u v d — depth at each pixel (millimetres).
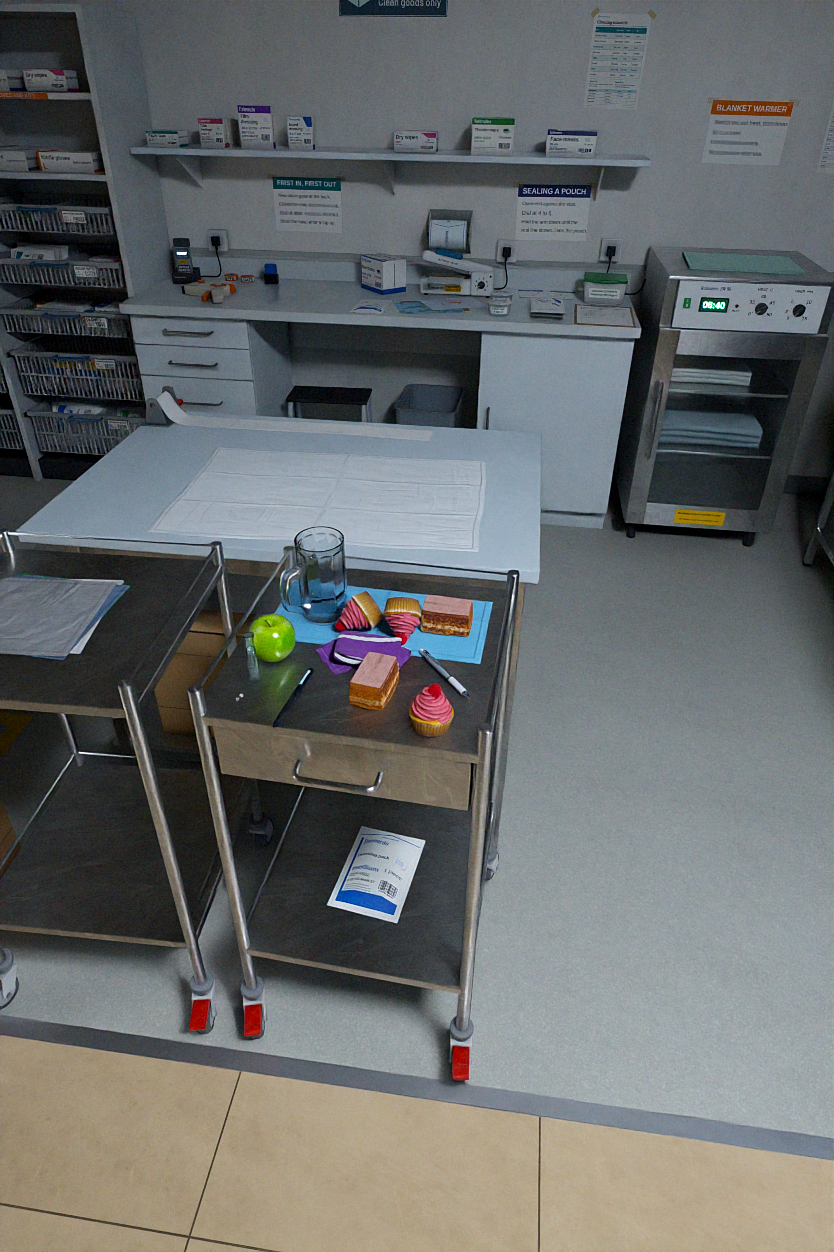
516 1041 1639
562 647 2787
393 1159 1457
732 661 2732
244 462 1960
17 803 2158
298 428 2156
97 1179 1425
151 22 3132
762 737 2415
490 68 3068
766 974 1770
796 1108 1539
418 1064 1599
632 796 2208
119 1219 1375
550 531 3508
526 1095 1550
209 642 1959
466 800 1188
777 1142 1487
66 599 1430
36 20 3162
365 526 1687
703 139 3103
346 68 3131
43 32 3182
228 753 1229
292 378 3876
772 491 3182
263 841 2009
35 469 3845
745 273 2844
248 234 3529
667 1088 1566
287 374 3782
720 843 2075
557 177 3243
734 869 2006
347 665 1279
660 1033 1657
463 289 3309
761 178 3150
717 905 1918
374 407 3903
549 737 2403
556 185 3256
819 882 1977
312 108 3223
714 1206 1402
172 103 3281
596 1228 1373
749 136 3074
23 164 3130
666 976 1763
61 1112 1516
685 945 1827
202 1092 1549
